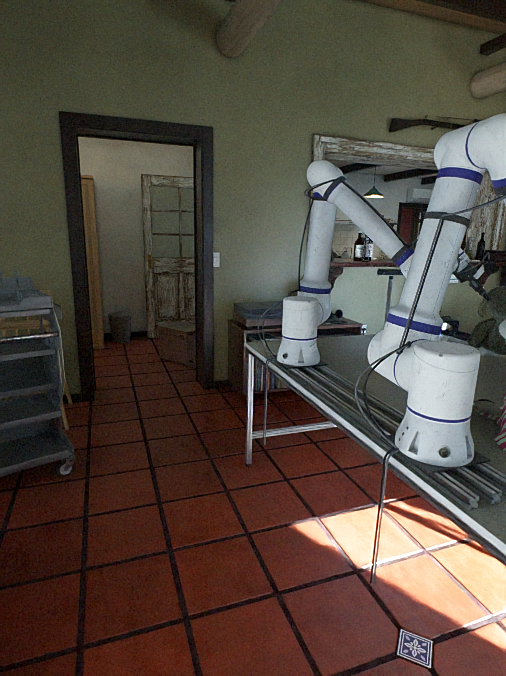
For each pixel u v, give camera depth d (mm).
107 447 2744
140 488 2311
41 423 2633
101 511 2113
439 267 1176
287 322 1860
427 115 3845
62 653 1398
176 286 5548
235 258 3627
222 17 3153
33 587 1651
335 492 2312
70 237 3154
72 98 2962
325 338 2526
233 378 3634
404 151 3895
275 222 3669
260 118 3419
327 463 2607
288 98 3455
